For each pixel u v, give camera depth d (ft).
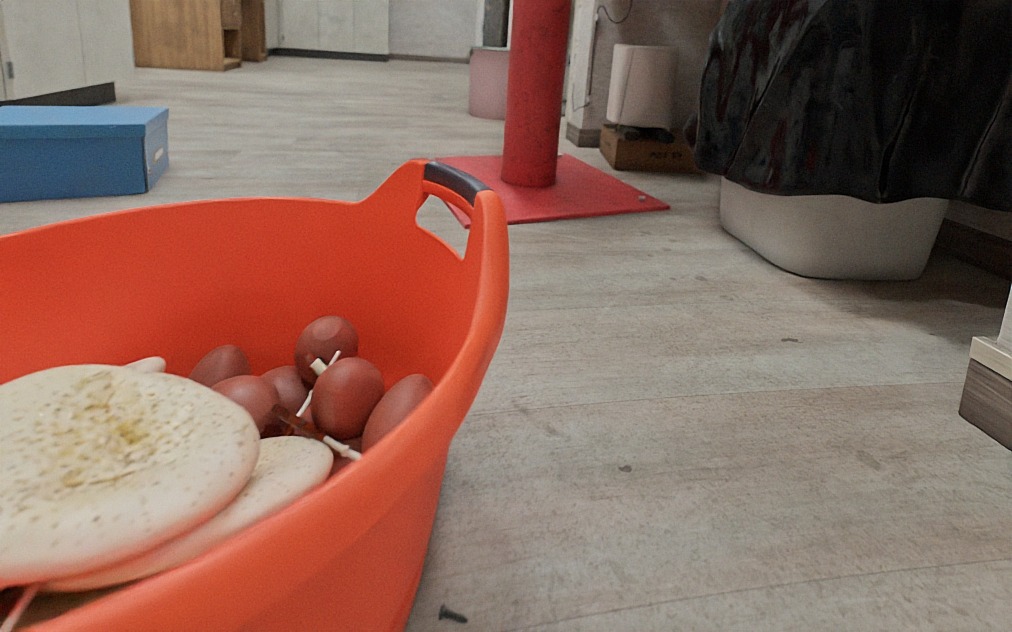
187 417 1.156
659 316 2.555
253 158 4.816
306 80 10.859
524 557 1.383
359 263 1.800
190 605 0.618
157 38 10.785
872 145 2.671
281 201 1.819
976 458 1.877
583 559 1.390
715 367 2.203
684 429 1.849
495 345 1.166
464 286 1.393
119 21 6.771
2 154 3.428
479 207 1.364
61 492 0.936
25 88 5.224
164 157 4.231
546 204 3.948
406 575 1.050
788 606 1.337
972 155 2.745
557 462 1.668
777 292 2.914
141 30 10.703
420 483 0.979
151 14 10.681
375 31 16.754
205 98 7.820
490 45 13.069
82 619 0.584
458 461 1.645
